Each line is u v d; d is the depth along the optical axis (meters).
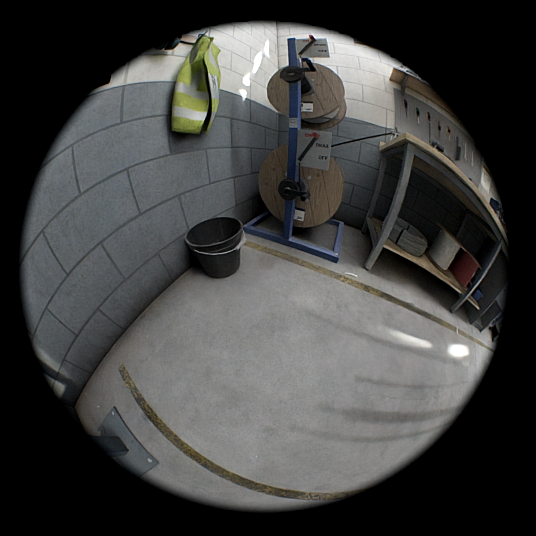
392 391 0.262
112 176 0.241
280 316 0.606
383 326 0.512
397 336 0.452
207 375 0.405
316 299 0.667
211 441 0.197
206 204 0.767
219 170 0.724
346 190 1.090
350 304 0.632
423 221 0.726
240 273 0.800
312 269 0.822
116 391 0.210
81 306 0.224
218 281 0.755
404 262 0.879
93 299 0.290
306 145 0.510
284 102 0.453
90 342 0.243
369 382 0.335
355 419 0.230
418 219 0.759
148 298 0.600
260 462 0.139
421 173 0.476
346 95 0.416
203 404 0.314
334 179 0.653
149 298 0.606
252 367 0.442
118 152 0.205
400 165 0.609
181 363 0.423
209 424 0.254
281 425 0.268
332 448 0.153
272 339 0.528
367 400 0.278
